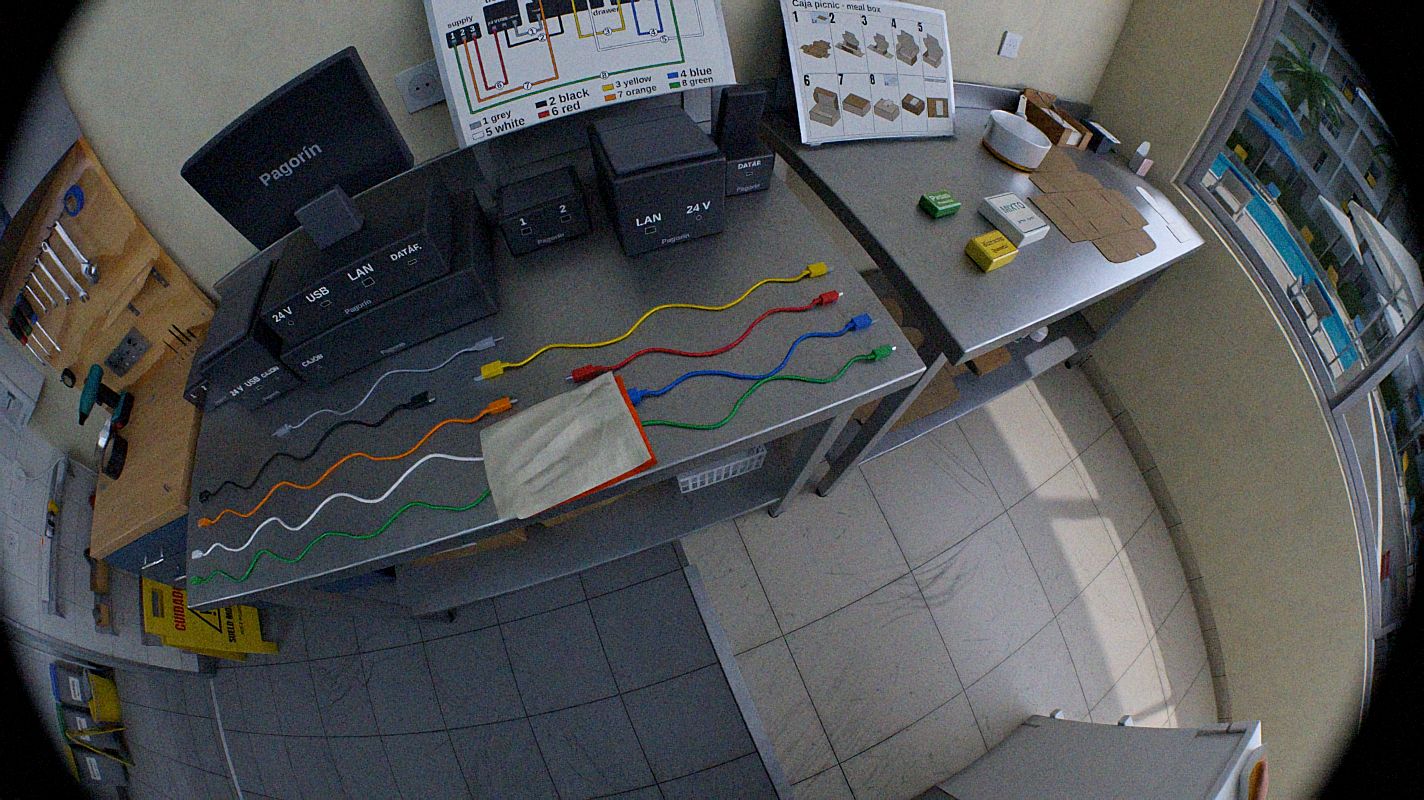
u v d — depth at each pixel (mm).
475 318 540
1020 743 816
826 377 497
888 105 741
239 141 228
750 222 628
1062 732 724
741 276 573
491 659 1080
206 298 546
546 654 1099
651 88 565
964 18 693
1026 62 830
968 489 1324
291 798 663
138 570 431
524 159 722
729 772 934
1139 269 632
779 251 597
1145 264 644
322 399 489
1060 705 917
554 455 440
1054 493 1295
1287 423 544
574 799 878
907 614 1141
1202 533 963
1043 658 1014
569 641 1121
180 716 640
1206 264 800
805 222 630
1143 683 871
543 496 423
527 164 733
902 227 632
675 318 539
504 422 461
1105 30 697
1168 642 923
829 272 578
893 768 905
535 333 532
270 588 355
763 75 764
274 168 287
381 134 340
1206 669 793
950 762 890
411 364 514
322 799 709
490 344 518
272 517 397
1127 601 1053
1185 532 1056
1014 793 612
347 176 360
